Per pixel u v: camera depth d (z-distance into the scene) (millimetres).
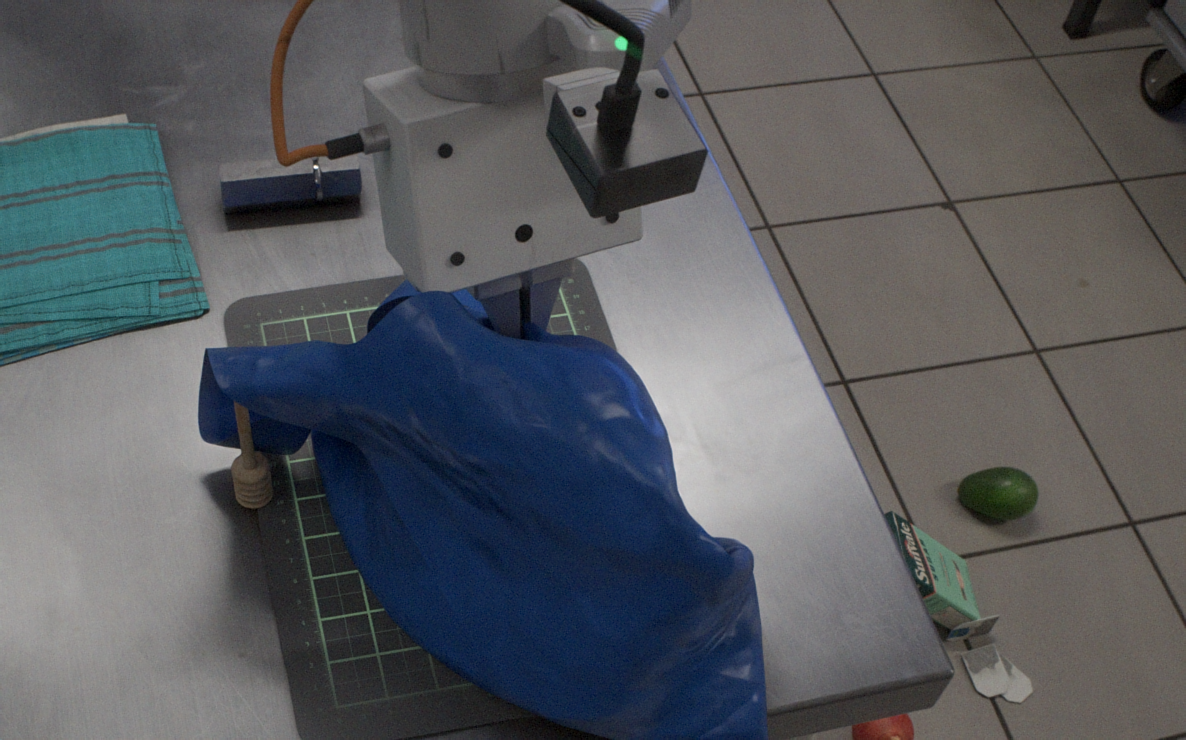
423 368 634
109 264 882
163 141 956
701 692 728
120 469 822
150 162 932
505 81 586
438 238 624
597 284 898
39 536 798
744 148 2261
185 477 820
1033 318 2098
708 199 938
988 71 2378
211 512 808
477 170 611
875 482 1942
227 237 912
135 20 1020
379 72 994
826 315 2089
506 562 687
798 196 2210
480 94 590
